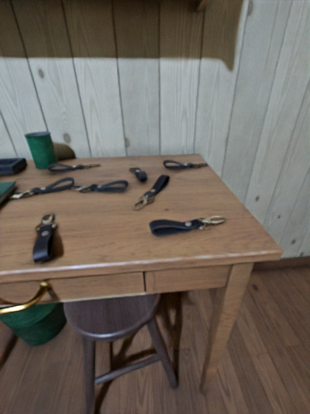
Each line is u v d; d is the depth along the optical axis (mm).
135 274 363
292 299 1053
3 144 723
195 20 600
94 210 434
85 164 686
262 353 843
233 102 729
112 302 571
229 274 395
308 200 989
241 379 769
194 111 729
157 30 603
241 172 874
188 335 905
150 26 597
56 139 732
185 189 518
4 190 476
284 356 833
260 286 1122
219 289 457
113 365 810
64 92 660
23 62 611
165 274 377
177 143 783
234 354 840
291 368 798
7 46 588
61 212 428
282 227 1066
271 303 1035
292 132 808
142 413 691
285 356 833
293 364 809
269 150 834
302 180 927
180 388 747
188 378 773
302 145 838
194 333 912
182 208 439
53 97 664
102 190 508
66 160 724
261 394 731
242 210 430
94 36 596
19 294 360
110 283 369
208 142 792
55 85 648
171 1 574
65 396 730
